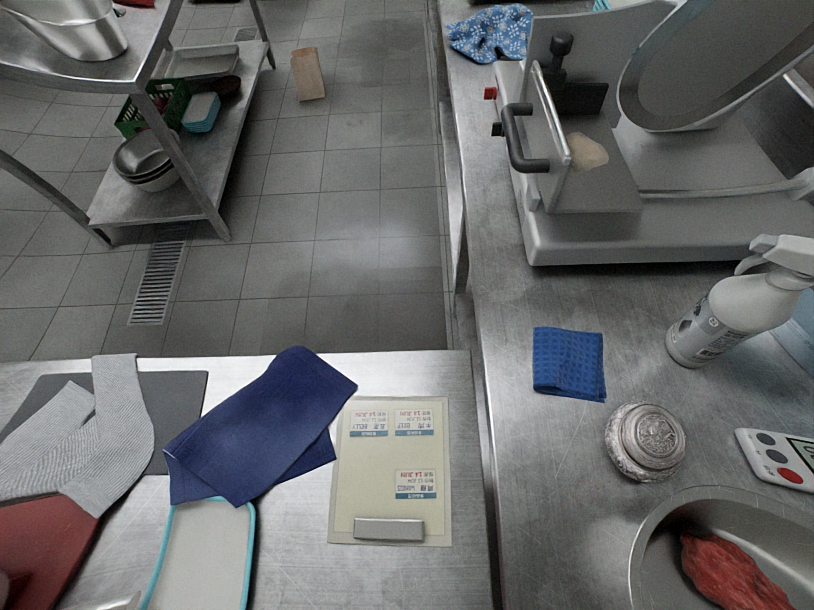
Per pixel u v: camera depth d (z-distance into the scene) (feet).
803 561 1.780
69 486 2.107
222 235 6.329
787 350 2.281
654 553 1.856
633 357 2.326
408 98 7.938
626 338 2.384
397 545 1.940
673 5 2.063
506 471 2.084
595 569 1.842
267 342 5.614
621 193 2.191
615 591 1.802
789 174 2.834
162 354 5.619
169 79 6.968
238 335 5.692
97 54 4.113
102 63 4.161
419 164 7.055
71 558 1.979
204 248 6.461
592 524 1.933
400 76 8.308
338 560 1.932
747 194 2.412
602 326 2.430
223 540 1.981
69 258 6.570
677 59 2.263
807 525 1.664
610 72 2.312
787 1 2.169
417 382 2.334
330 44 9.112
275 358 2.440
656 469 1.863
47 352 5.740
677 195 2.420
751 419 2.121
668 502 1.678
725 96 2.476
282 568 1.923
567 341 2.342
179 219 5.989
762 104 3.042
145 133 6.209
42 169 7.648
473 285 2.674
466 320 4.868
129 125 6.463
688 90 2.417
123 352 5.667
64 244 6.725
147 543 2.004
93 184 7.404
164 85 7.678
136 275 6.301
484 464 4.101
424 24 9.321
